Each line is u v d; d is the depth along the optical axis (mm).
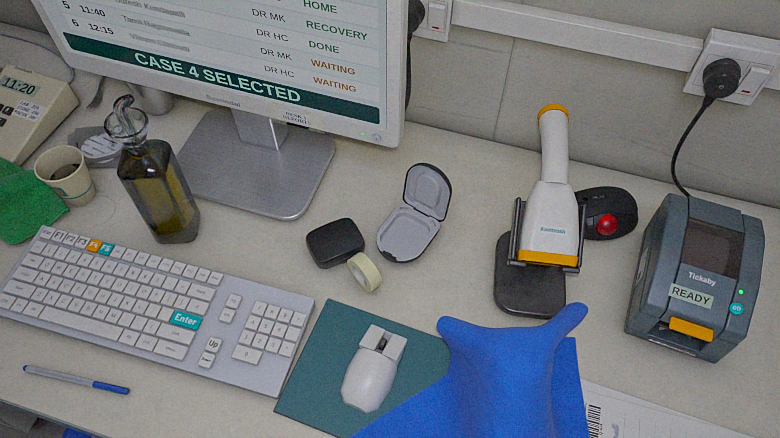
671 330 831
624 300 878
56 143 1043
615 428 776
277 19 712
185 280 876
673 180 938
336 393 800
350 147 1037
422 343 838
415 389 803
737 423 783
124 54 853
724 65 752
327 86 776
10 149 998
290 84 795
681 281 775
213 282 868
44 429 1516
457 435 748
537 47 871
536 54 881
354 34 694
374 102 772
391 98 755
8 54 1164
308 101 809
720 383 811
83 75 1134
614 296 882
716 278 769
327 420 781
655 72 844
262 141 1010
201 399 800
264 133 989
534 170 1009
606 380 813
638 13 783
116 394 804
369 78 741
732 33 759
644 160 977
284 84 798
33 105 1028
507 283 875
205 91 861
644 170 994
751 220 821
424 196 918
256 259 916
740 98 797
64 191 928
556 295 865
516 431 671
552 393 798
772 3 723
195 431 777
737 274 772
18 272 882
